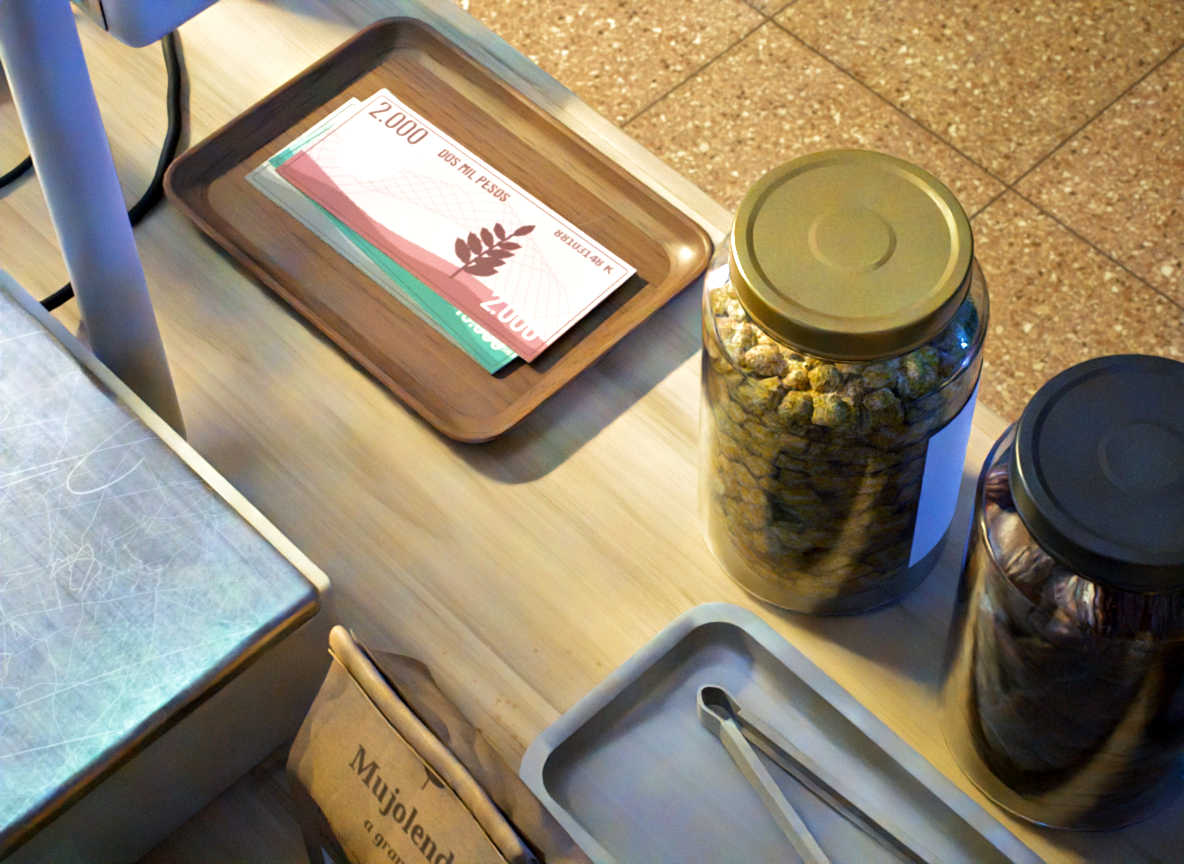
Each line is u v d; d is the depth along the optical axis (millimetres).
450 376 995
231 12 1128
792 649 899
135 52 1114
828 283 807
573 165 1060
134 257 869
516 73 1102
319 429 985
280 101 1080
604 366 1001
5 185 1065
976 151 2324
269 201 1053
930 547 911
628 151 1072
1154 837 871
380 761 770
